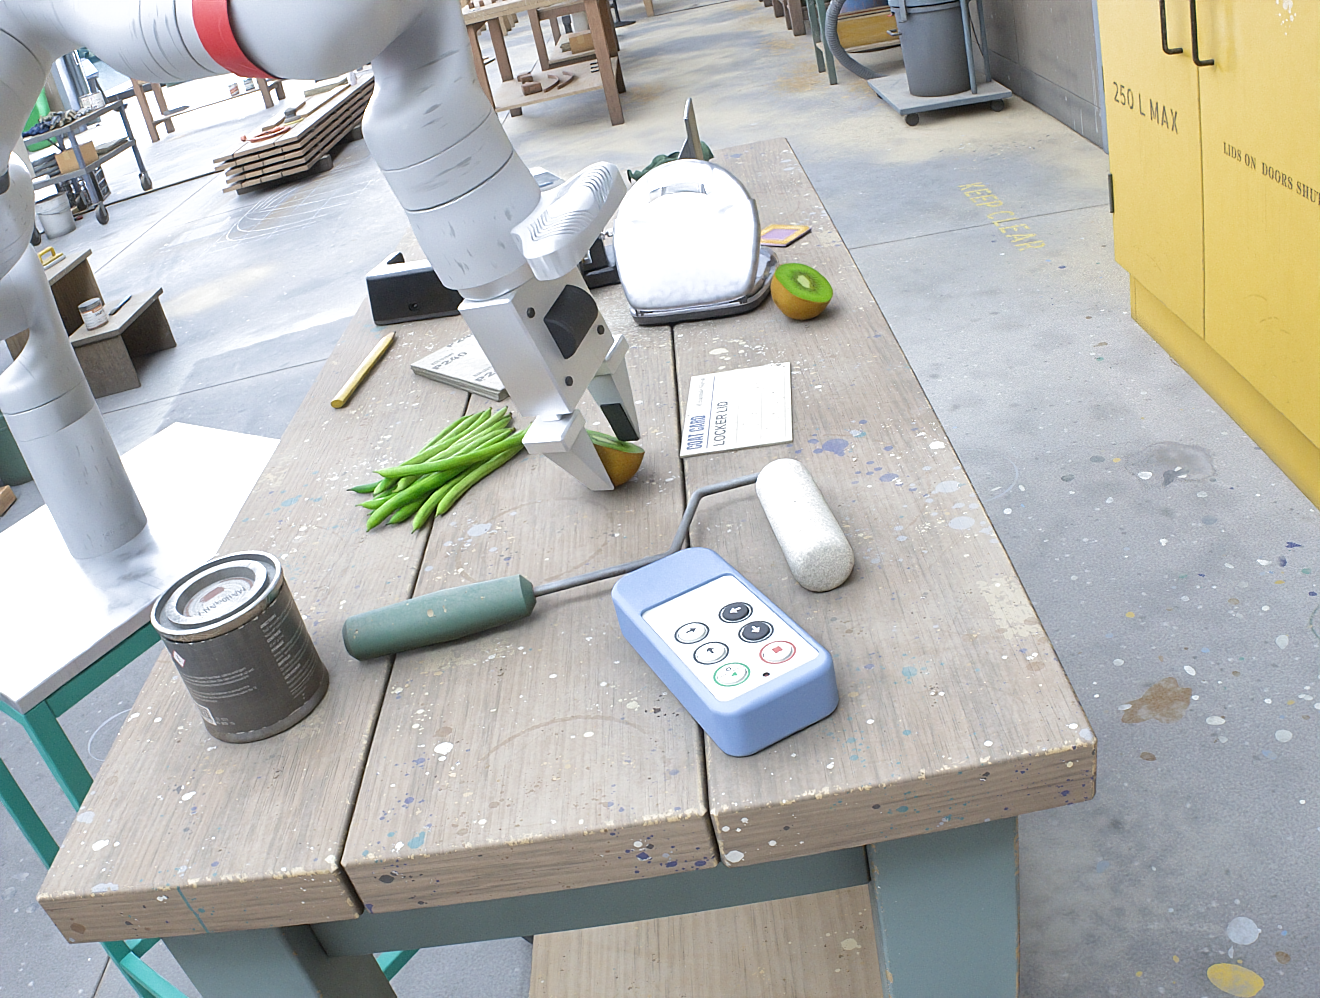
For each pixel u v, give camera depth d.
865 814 0.500
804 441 0.768
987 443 2.511
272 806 0.559
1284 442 2.136
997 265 3.397
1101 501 2.225
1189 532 2.074
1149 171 2.453
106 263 6.444
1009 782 0.493
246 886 0.521
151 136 11.571
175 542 1.123
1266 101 1.825
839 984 1.175
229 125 11.017
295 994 0.609
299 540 0.802
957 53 4.936
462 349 1.030
